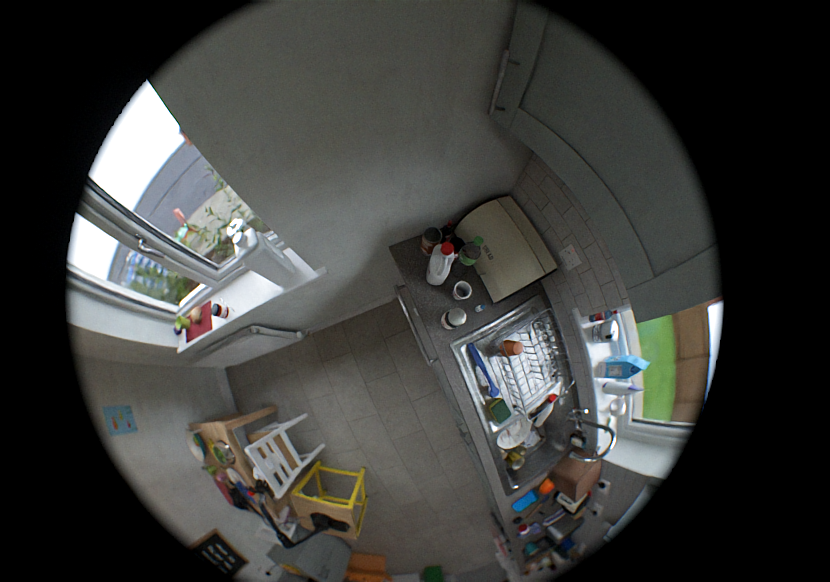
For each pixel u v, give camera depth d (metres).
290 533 0.454
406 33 0.084
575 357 0.575
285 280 0.700
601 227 0.174
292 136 0.231
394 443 1.314
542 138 0.195
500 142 0.389
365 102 0.220
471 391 0.612
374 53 0.121
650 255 0.088
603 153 0.101
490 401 0.602
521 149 0.424
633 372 0.250
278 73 0.101
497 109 0.221
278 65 0.087
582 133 0.114
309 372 1.507
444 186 0.544
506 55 0.086
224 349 0.842
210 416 0.977
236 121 0.139
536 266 0.550
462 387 0.622
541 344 0.644
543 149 0.210
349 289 1.067
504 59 0.097
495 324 0.677
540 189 0.508
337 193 0.425
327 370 1.511
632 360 0.275
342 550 0.637
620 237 0.140
